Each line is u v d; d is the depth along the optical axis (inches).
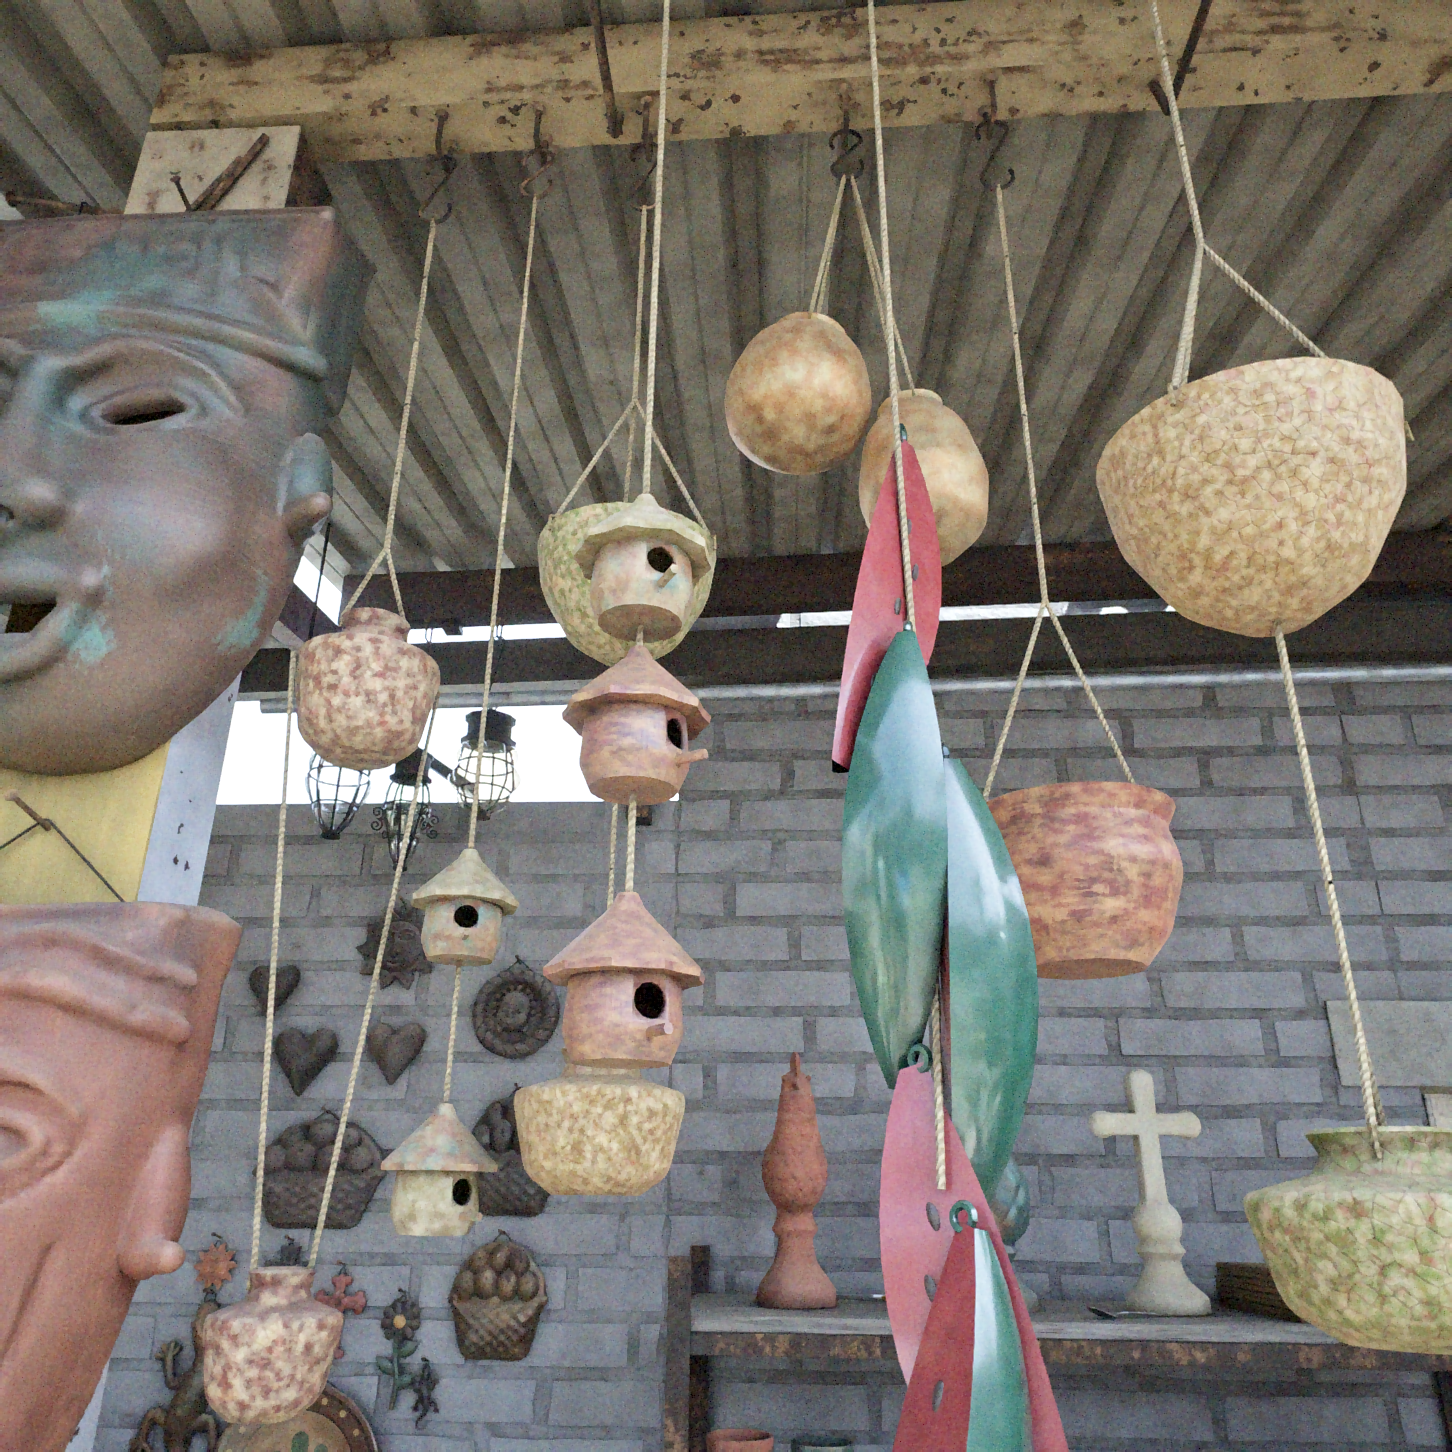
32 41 47.27
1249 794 95.17
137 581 32.18
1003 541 96.97
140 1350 83.65
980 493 36.54
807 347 37.51
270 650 101.24
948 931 21.04
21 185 55.11
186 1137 29.43
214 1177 88.03
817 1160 73.55
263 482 35.47
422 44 46.37
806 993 90.86
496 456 80.35
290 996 93.15
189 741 36.06
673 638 36.39
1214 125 53.64
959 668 97.57
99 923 29.50
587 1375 81.51
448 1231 29.39
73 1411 27.40
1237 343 69.64
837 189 56.13
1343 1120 85.05
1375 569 94.53
